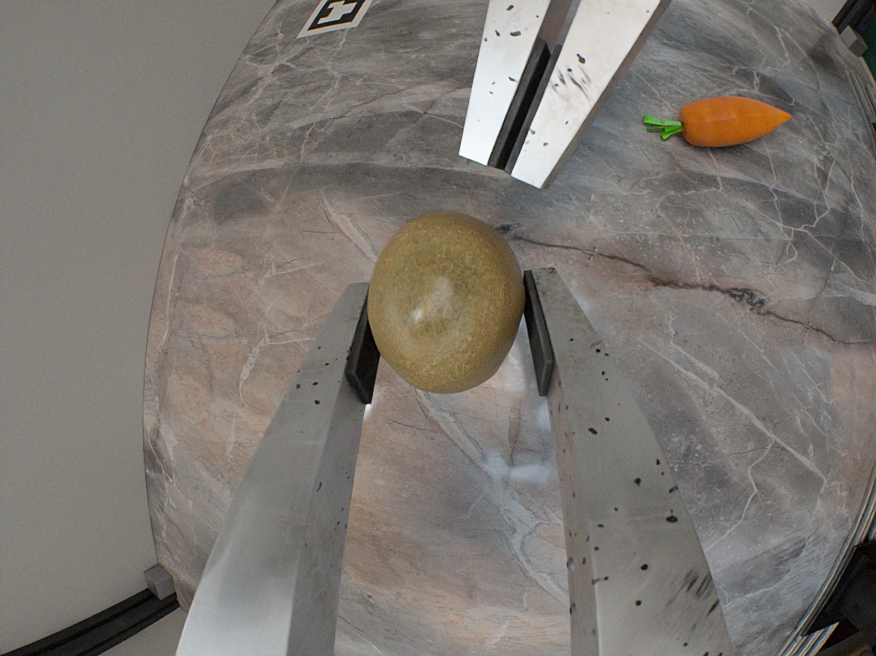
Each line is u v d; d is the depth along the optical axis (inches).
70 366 8.71
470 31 9.85
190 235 12.42
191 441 11.86
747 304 7.39
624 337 8.36
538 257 9.01
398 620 9.36
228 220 11.81
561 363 2.57
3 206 4.41
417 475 9.49
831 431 5.99
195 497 11.80
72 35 4.00
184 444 11.99
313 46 11.61
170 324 12.45
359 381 2.98
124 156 9.31
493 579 8.74
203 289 11.94
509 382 9.04
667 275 8.11
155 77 8.99
